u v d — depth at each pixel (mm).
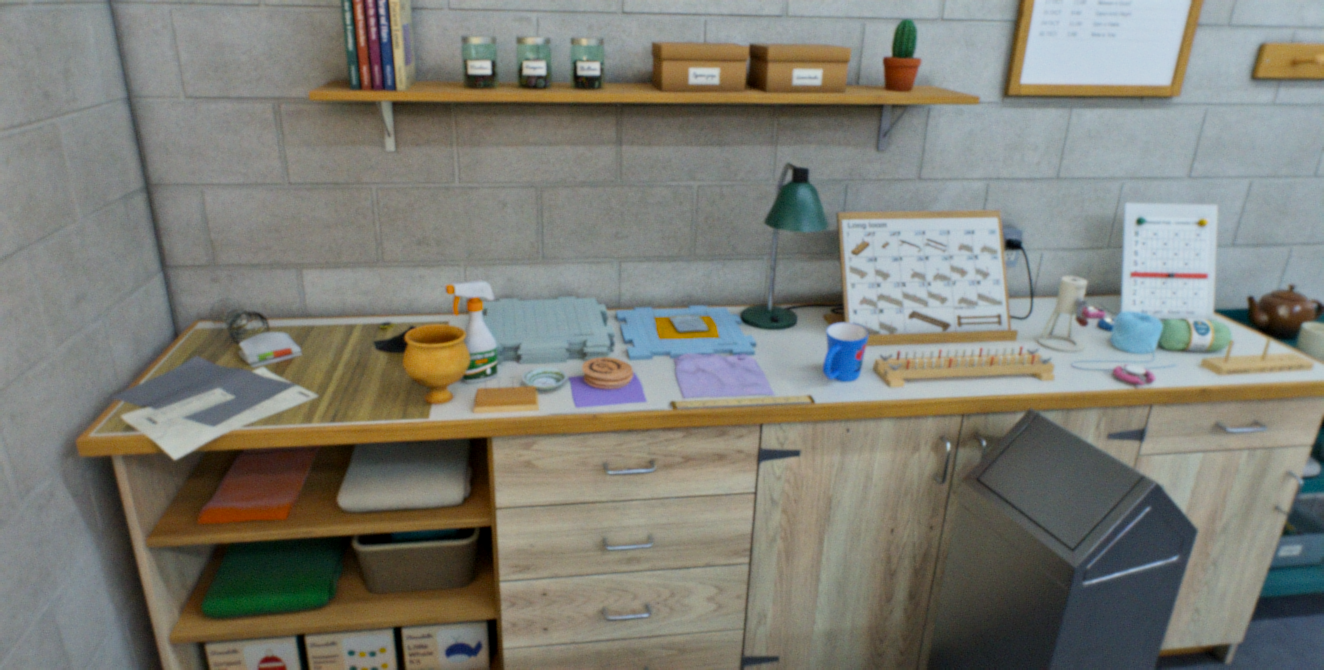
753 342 2027
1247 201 2420
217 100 1941
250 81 1933
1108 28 2159
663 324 2124
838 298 2350
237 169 2000
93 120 1747
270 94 1949
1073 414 1880
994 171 2276
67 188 1641
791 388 1819
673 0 1998
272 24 1896
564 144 2087
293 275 2112
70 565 1609
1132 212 2255
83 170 1702
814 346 2043
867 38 2096
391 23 1732
